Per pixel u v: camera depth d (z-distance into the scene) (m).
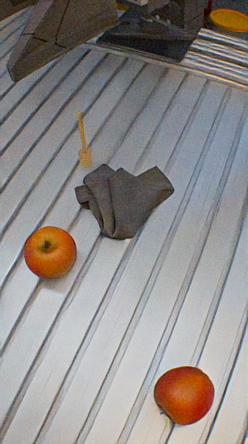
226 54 0.724
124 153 0.611
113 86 0.700
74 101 0.675
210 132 0.653
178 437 0.395
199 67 0.704
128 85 0.703
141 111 0.681
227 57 0.724
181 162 0.604
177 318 0.473
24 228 0.534
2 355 0.450
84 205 0.548
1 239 0.537
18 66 0.173
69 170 0.590
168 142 0.626
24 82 0.706
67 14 0.171
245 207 0.577
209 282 0.499
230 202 0.566
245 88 0.700
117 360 0.454
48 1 0.153
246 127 0.652
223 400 0.418
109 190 0.561
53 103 0.672
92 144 0.635
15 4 0.218
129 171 0.591
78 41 0.189
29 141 0.621
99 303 0.480
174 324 0.469
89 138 0.626
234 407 0.413
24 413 0.403
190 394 0.360
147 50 0.709
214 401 0.418
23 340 0.451
